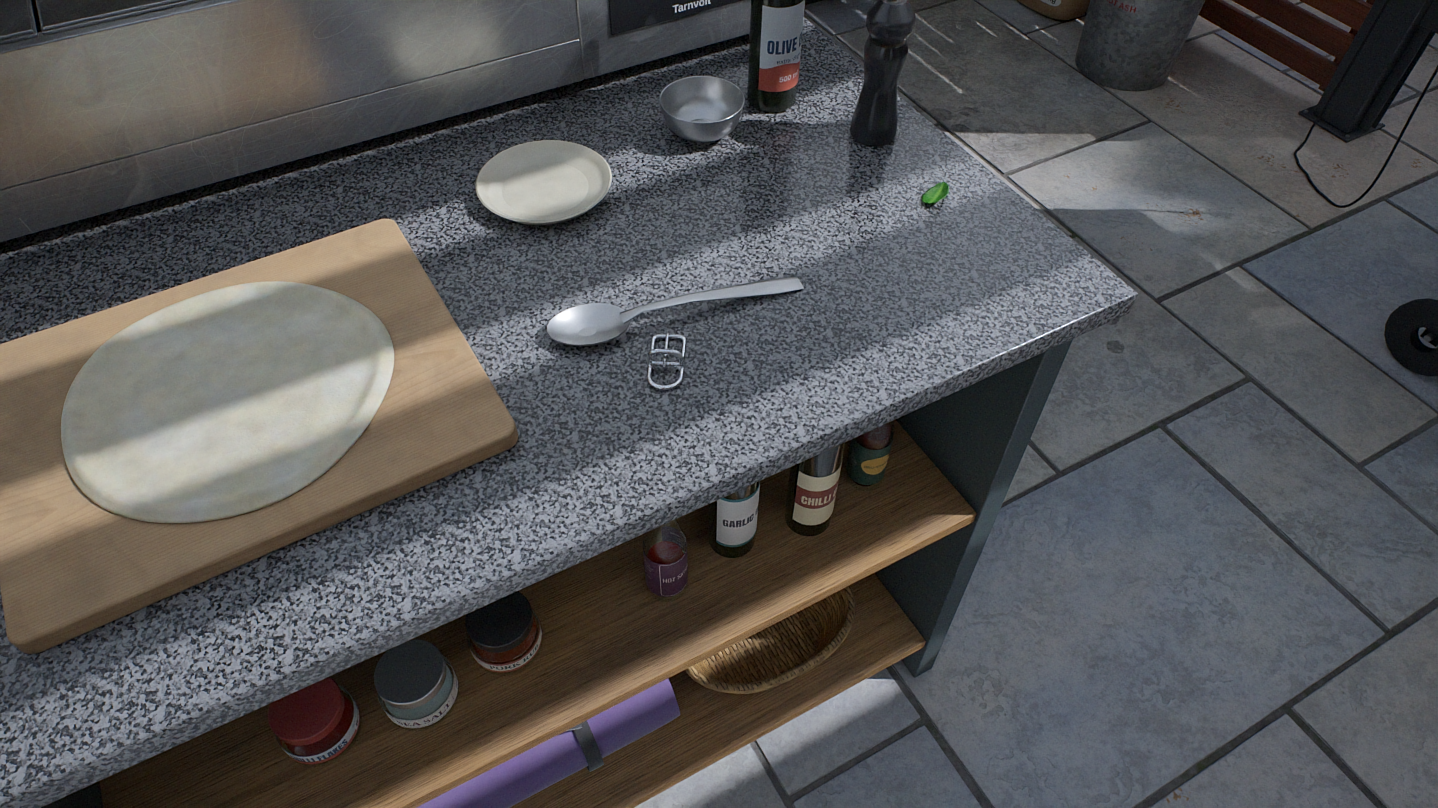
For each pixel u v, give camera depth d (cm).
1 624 71.8
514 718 108.4
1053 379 108.3
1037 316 94.4
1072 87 290.3
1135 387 211.5
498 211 101.6
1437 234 246.9
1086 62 291.9
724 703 149.1
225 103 98.3
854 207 105.2
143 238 100.5
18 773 64.7
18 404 83.1
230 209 103.8
